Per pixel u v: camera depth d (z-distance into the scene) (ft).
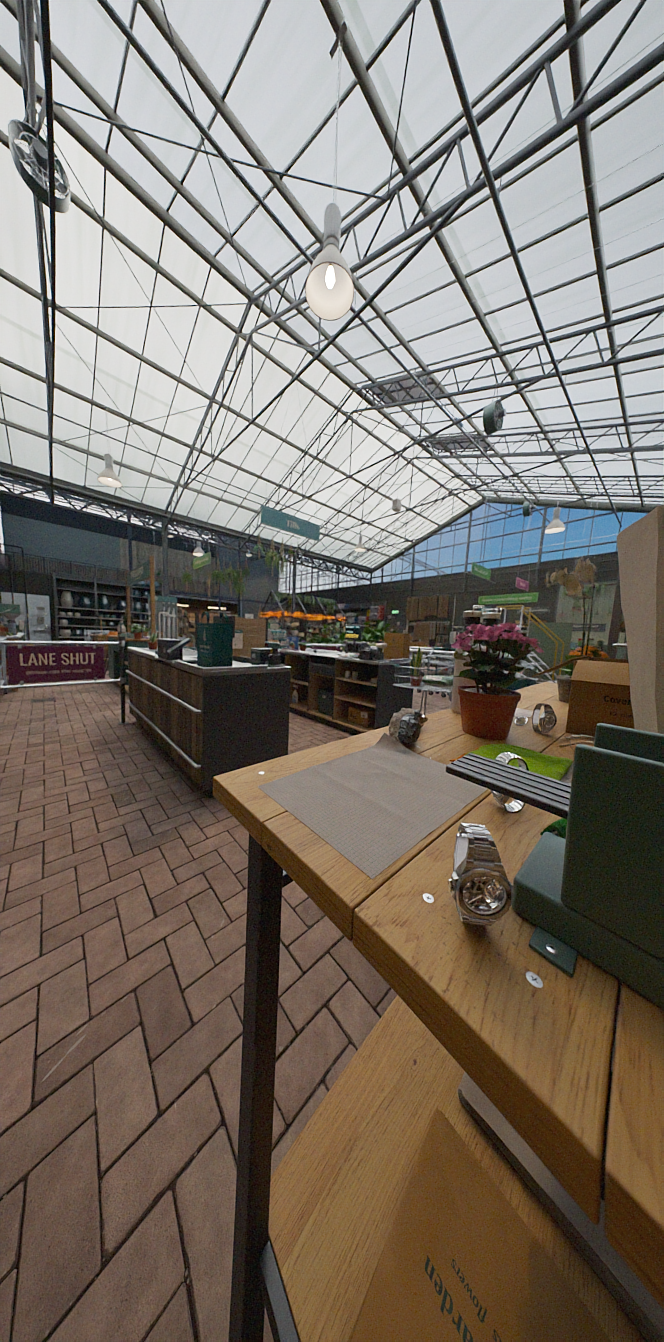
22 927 3.879
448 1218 1.742
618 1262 1.719
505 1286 1.612
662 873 0.636
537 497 40.076
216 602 75.878
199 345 22.250
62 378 22.823
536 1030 0.605
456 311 17.133
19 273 18.217
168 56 11.747
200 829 5.703
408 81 10.399
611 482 31.423
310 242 15.931
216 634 6.407
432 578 52.834
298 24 10.150
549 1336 1.537
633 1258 0.462
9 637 15.959
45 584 38.640
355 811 1.261
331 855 1.012
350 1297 1.625
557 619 40.039
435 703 17.277
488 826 1.209
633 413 21.177
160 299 19.854
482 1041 0.588
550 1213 1.850
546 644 25.856
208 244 18.006
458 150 10.653
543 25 9.029
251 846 1.517
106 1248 2.055
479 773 0.975
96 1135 2.425
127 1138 2.397
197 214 16.569
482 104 10.384
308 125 12.003
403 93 10.129
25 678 9.811
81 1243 2.070
